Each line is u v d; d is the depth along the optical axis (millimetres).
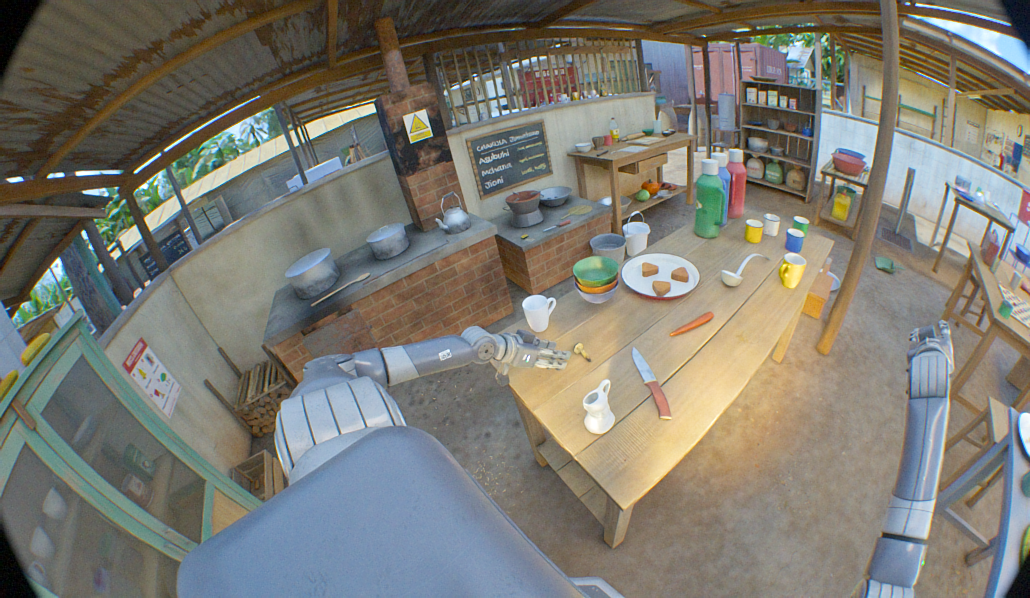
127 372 847
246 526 92
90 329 7946
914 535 119
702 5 2062
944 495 416
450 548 87
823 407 1235
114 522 282
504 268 2897
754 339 818
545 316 1012
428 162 2055
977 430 536
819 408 1242
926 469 147
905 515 143
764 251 1153
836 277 1930
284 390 1828
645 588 898
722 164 1225
